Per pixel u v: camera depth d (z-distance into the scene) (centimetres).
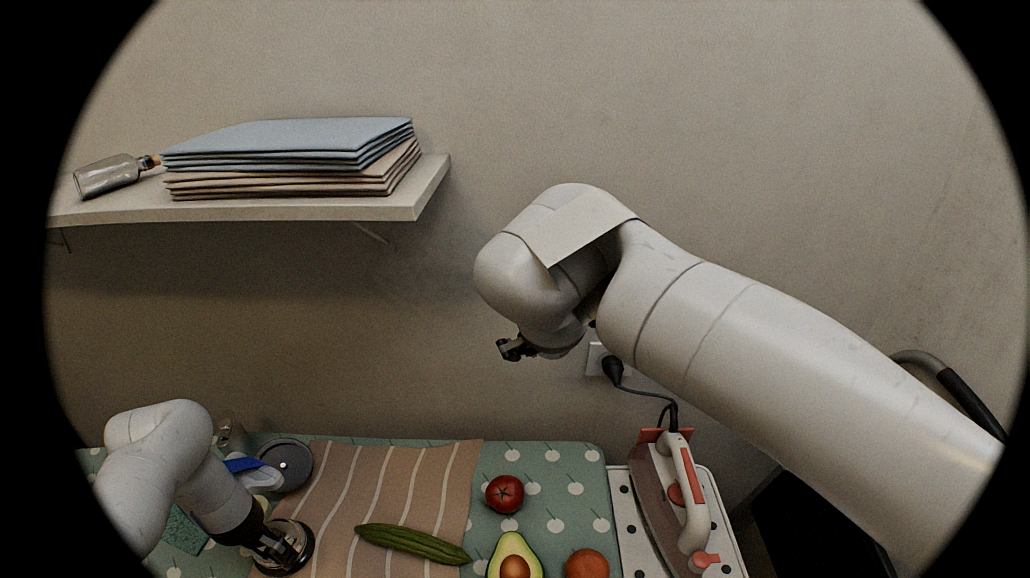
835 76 48.1
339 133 39.2
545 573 60.3
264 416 84.9
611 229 23.3
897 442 12.2
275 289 66.0
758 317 16.6
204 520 42.9
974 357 50.8
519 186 56.7
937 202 57.8
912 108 49.8
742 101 50.3
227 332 71.3
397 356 74.7
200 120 50.2
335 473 73.7
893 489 12.1
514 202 58.0
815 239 61.7
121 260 62.2
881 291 67.5
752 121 51.7
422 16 44.7
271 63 46.8
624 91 49.8
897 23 43.6
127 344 73.2
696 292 18.2
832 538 68.5
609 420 85.7
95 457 69.4
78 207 37.6
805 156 54.3
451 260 63.3
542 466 77.0
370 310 68.7
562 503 70.7
